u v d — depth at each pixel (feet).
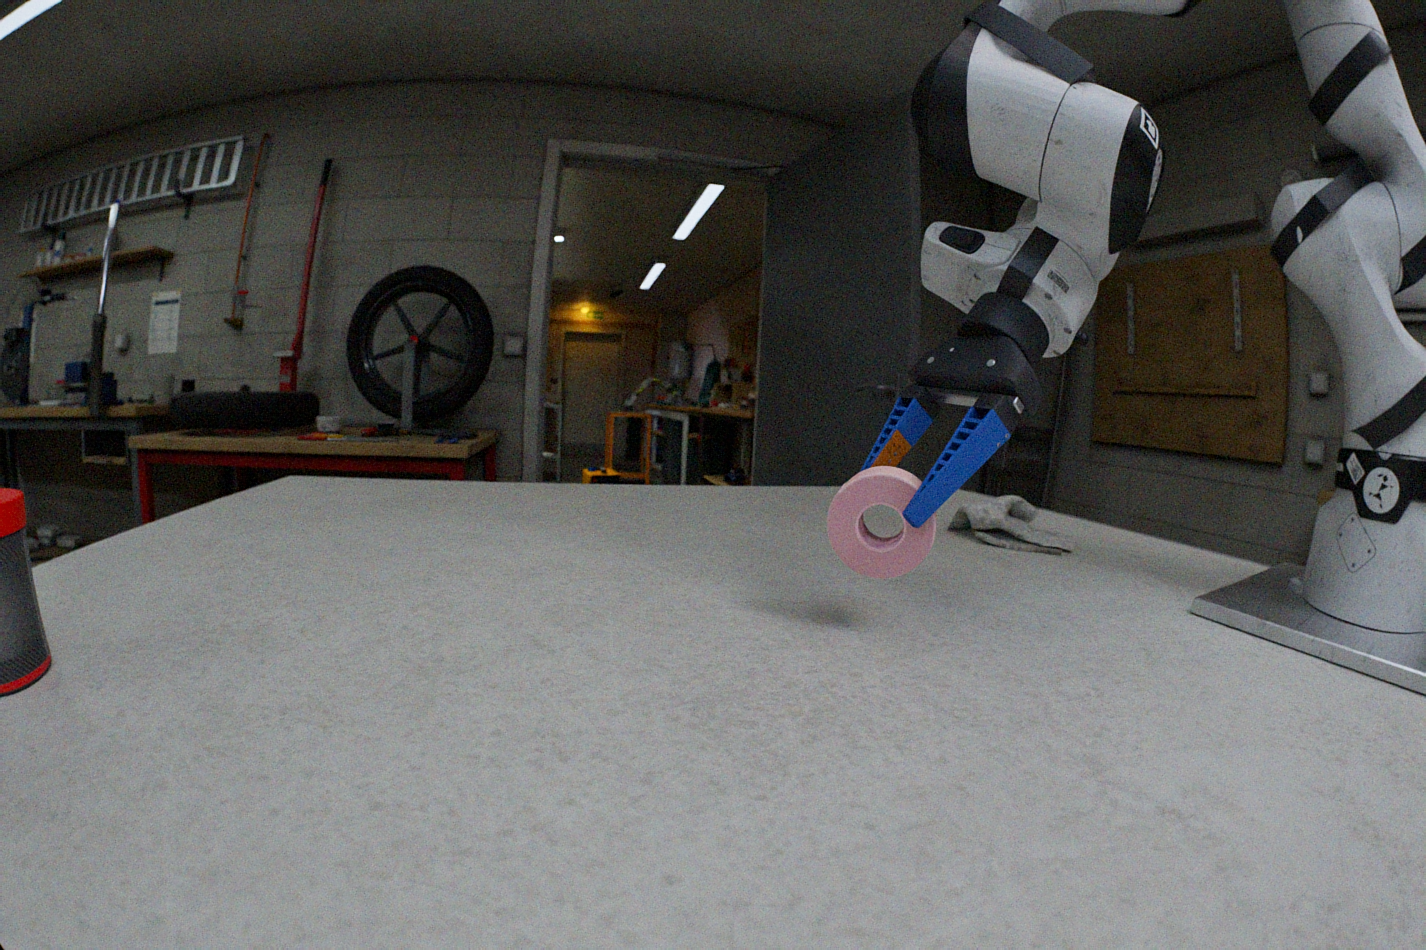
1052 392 7.865
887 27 5.246
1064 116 0.841
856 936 0.384
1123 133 0.776
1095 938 0.317
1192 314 5.171
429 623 1.041
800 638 1.133
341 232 6.310
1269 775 0.459
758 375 8.589
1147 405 5.961
